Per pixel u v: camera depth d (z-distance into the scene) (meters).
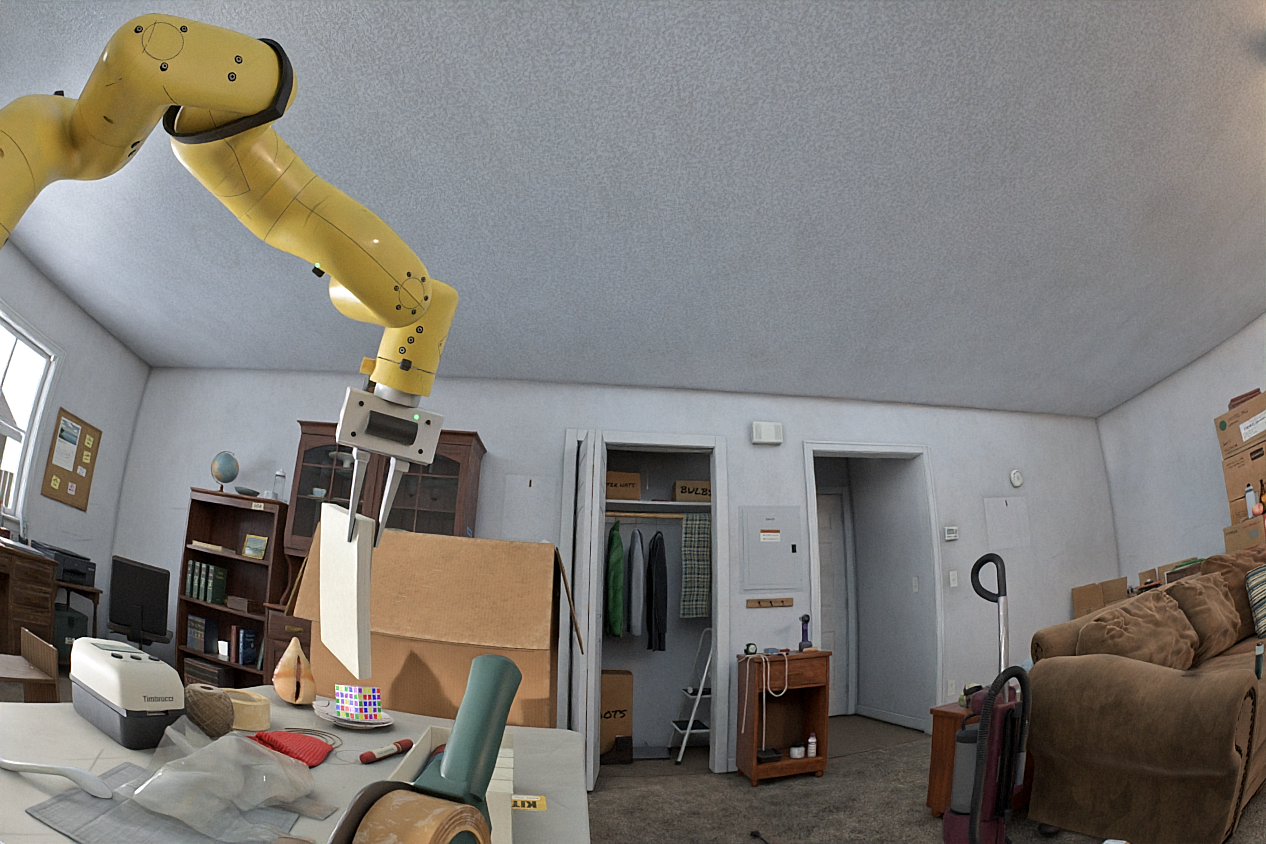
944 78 1.250
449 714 1.070
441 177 1.779
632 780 2.560
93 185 1.378
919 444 3.564
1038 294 2.258
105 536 2.557
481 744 0.320
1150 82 0.938
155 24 0.185
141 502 2.801
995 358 2.961
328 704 0.836
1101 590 2.851
